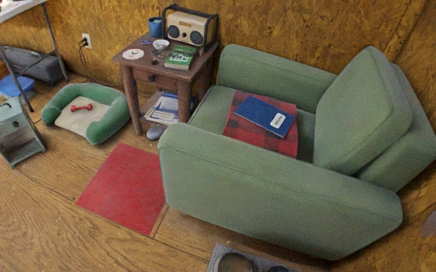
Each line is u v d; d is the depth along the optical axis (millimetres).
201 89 1412
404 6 818
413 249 561
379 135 575
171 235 1069
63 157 1267
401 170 601
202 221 1137
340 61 1113
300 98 1140
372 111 594
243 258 1025
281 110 998
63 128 1411
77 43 1573
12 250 875
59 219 1027
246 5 1070
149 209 1135
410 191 667
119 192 1172
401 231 644
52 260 894
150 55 1064
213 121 996
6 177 1114
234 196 737
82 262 918
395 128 543
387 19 887
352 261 859
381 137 577
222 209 826
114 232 1036
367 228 643
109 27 1395
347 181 657
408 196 669
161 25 1143
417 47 810
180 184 793
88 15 1368
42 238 948
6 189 1068
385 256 674
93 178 1204
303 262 1046
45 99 1572
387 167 612
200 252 1033
